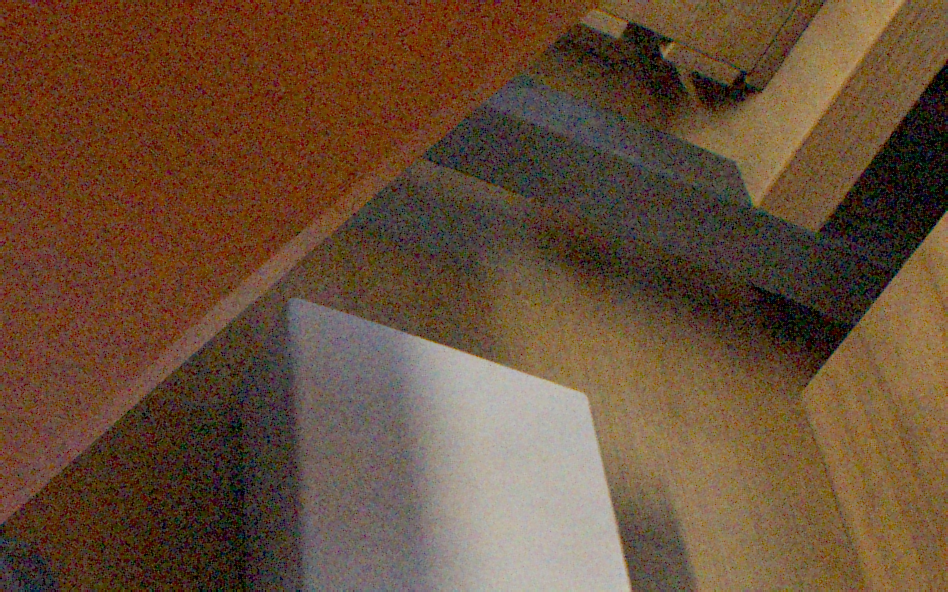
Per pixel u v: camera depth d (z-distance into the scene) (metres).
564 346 0.623
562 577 0.463
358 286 0.596
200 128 0.055
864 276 0.617
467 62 0.062
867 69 0.554
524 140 0.576
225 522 0.494
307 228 0.067
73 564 0.461
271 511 0.462
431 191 0.657
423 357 0.503
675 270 0.695
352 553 0.436
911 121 0.827
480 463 0.481
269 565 0.453
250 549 0.471
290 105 0.057
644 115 0.781
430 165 0.670
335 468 0.455
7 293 0.057
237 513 0.498
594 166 0.584
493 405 0.501
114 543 0.472
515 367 0.602
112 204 0.056
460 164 0.584
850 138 0.574
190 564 0.478
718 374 0.655
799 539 0.605
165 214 0.059
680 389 0.637
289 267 0.071
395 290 0.603
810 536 0.610
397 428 0.476
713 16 0.584
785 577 0.587
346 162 0.063
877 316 0.545
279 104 0.057
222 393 0.530
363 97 0.060
